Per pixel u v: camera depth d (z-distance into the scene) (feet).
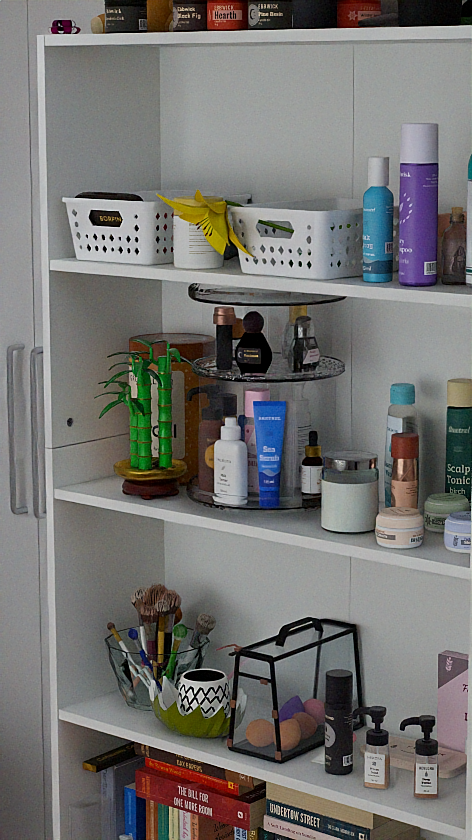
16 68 11.985
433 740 8.770
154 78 10.071
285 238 8.695
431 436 9.271
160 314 10.303
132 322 10.148
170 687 9.879
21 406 12.365
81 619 10.104
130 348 9.890
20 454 12.431
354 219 8.677
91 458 10.028
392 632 9.583
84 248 9.543
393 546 8.549
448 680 9.294
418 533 8.557
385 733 8.867
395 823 9.417
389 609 9.576
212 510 9.331
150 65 10.037
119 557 10.271
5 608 12.726
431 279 8.349
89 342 9.924
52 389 9.762
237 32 8.659
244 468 9.159
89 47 9.694
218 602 10.324
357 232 8.715
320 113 9.447
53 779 10.134
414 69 9.054
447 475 9.054
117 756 10.252
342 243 8.655
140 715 9.942
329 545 8.713
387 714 9.673
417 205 8.277
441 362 9.176
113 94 9.858
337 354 9.577
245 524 9.038
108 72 9.814
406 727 9.605
